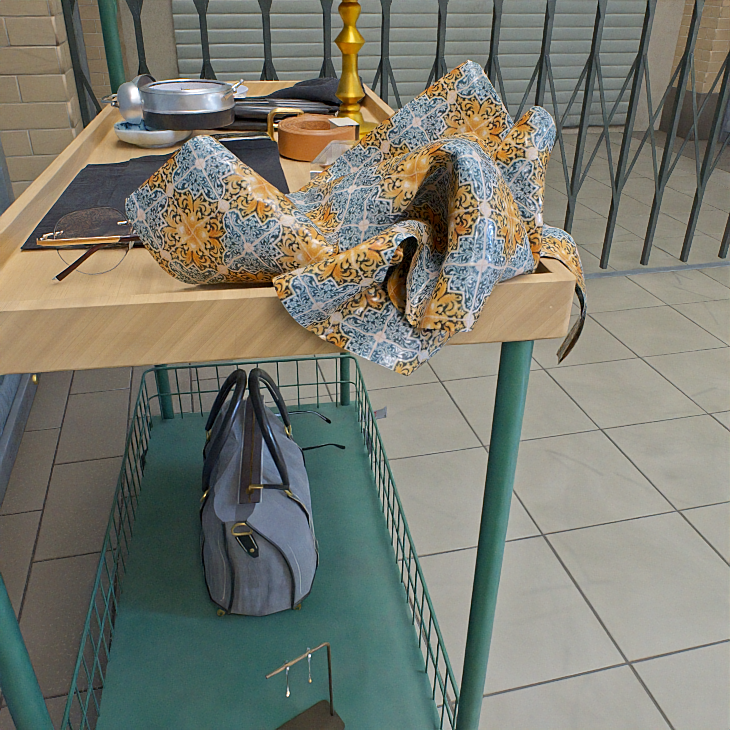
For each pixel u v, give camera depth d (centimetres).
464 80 49.9
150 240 45.1
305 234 40.9
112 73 112.3
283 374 192.6
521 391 47.0
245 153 75.7
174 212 43.5
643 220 316.5
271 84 117.9
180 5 389.6
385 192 39.5
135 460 121.5
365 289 38.5
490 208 37.6
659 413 177.5
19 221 53.7
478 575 55.8
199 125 81.1
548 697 107.5
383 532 116.1
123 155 79.9
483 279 37.7
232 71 412.5
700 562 132.6
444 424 172.2
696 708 106.1
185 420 144.2
